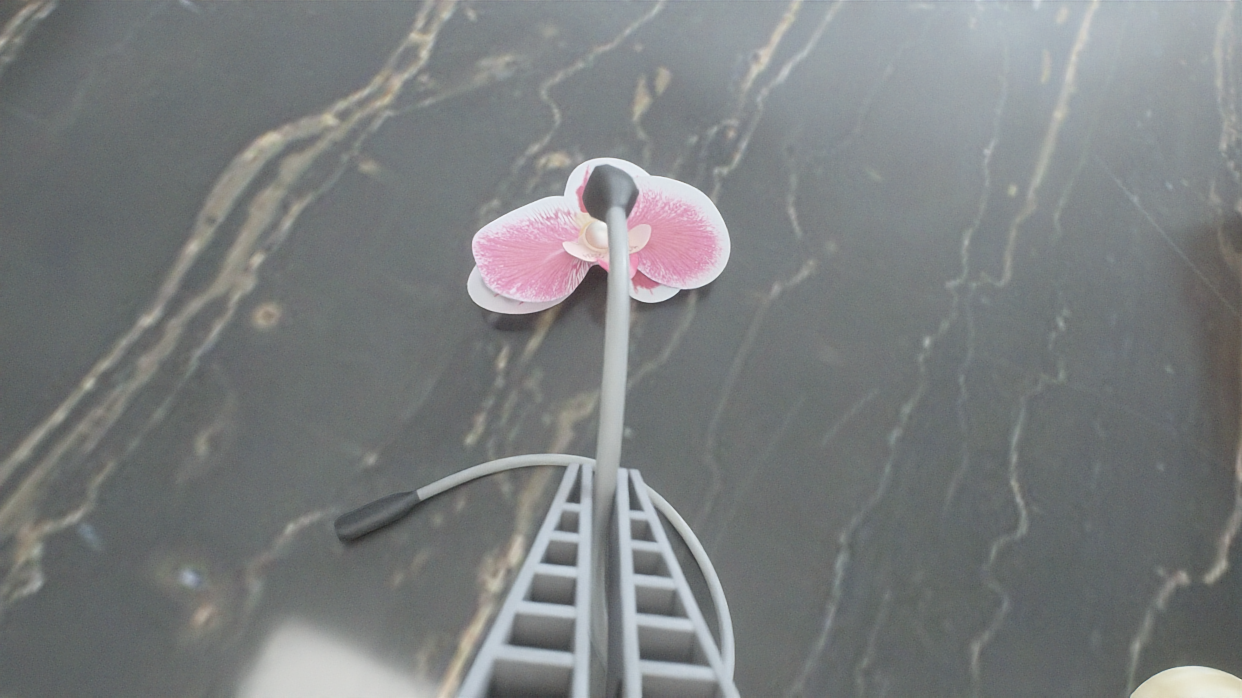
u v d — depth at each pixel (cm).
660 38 35.6
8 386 26.1
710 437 29.0
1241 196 37.2
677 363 29.9
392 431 27.4
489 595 26.0
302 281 28.9
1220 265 35.5
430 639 25.2
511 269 28.6
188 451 26.2
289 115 31.4
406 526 26.4
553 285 29.0
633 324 30.2
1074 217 35.3
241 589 25.0
